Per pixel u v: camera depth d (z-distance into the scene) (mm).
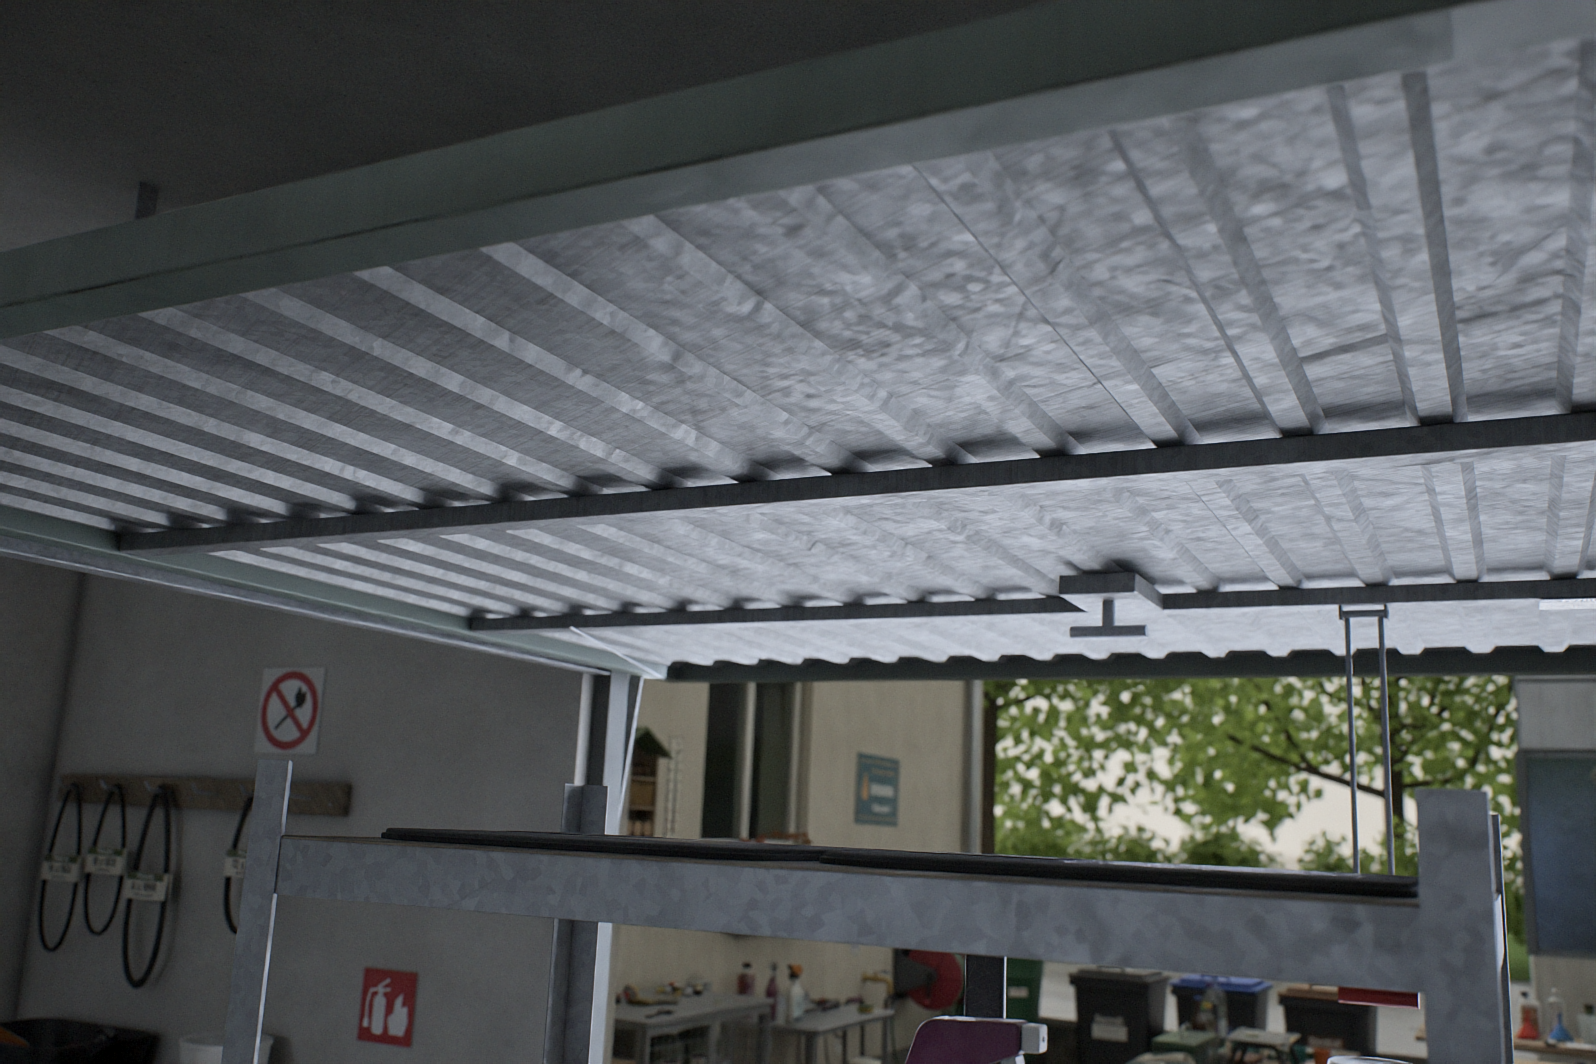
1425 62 562
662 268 877
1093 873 880
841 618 2097
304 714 3204
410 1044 2877
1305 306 916
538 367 1080
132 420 1324
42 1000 3415
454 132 1799
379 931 2978
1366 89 635
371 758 3087
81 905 3420
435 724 3023
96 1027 3276
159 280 861
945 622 2298
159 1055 3198
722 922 909
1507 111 669
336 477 1463
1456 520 1416
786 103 657
